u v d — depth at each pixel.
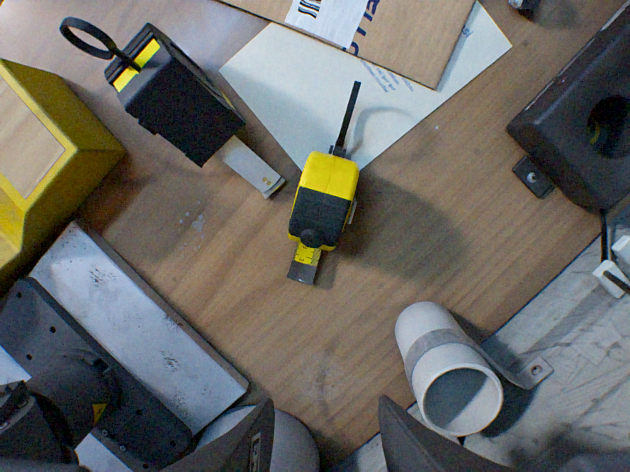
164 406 0.314
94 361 0.292
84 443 0.329
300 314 0.309
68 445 0.249
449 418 0.227
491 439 0.229
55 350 0.302
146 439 0.311
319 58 0.272
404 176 0.284
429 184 0.284
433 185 0.284
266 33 0.271
